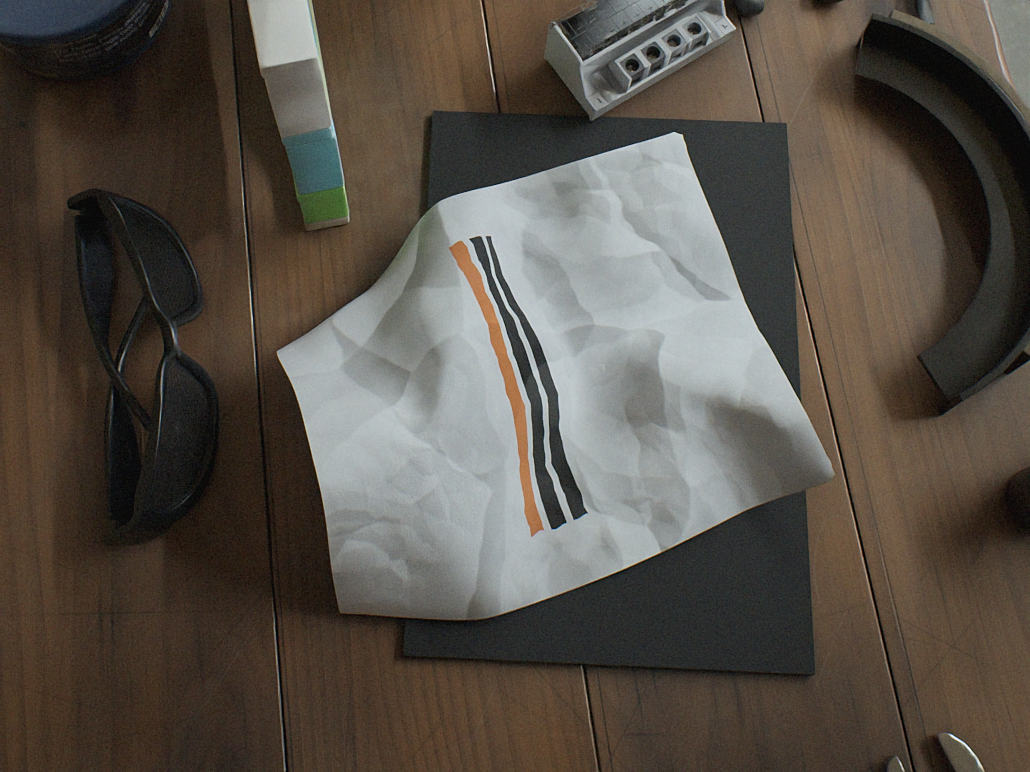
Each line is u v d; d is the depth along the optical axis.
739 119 0.691
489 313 0.617
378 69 0.704
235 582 0.610
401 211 0.675
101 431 0.636
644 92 0.698
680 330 0.640
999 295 0.637
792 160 0.682
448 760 0.582
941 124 0.672
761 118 0.692
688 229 0.655
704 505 0.612
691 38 0.676
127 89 0.702
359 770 0.581
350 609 0.598
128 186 0.682
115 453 0.619
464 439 0.589
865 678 0.592
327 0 0.720
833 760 0.580
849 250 0.664
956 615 0.601
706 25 0.693
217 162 0.686
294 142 0.570
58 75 0.695
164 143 0.691
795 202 0.674
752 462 0.613
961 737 0.582
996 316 0.633
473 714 0.588
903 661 0.594
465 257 0.629
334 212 0.655
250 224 0.674
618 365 0.633
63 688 0.595
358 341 0.621
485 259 0.634
